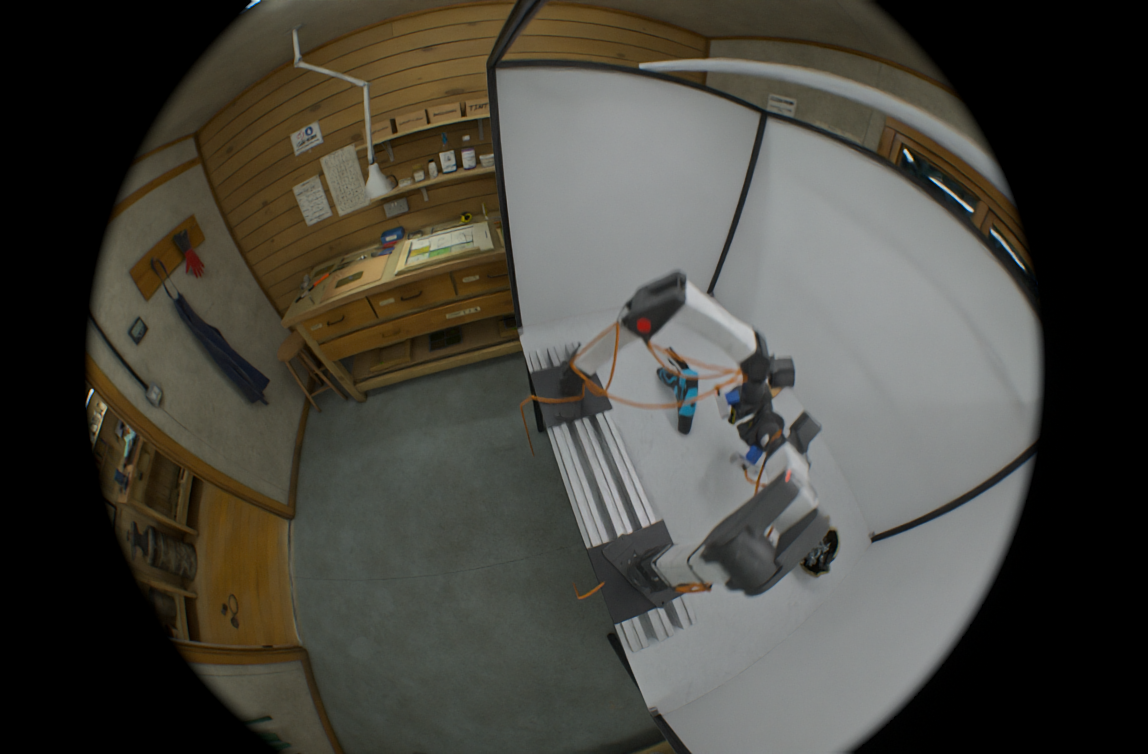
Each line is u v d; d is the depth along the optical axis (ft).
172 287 1.379
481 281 4.619
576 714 2.153
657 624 1.418
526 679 2.600
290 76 1.441
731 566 0.703
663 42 3.007
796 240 2.246
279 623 2.128
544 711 2.191
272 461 3.746
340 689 1.680
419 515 4.328
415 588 3.462
